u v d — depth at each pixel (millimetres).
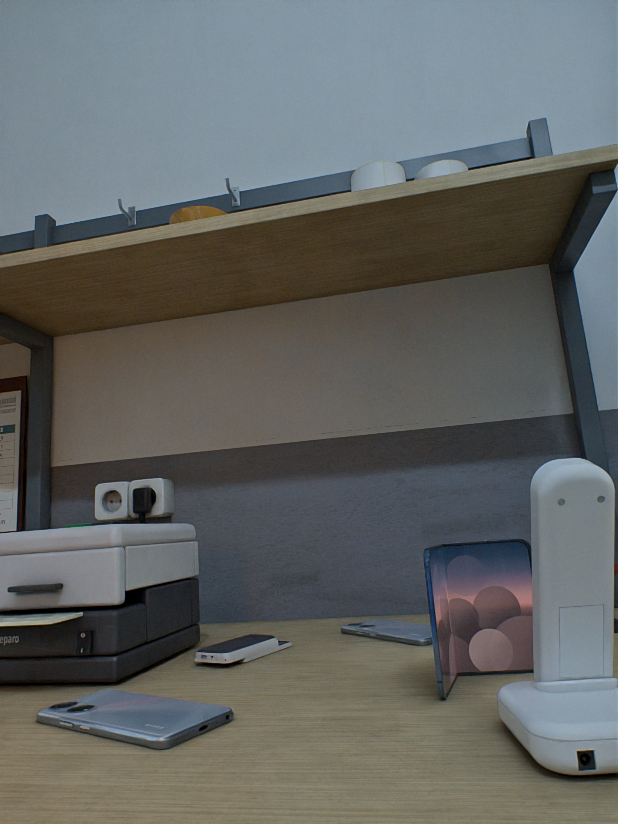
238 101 1202
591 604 367
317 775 343
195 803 319
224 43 1237
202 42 1249
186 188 1187
